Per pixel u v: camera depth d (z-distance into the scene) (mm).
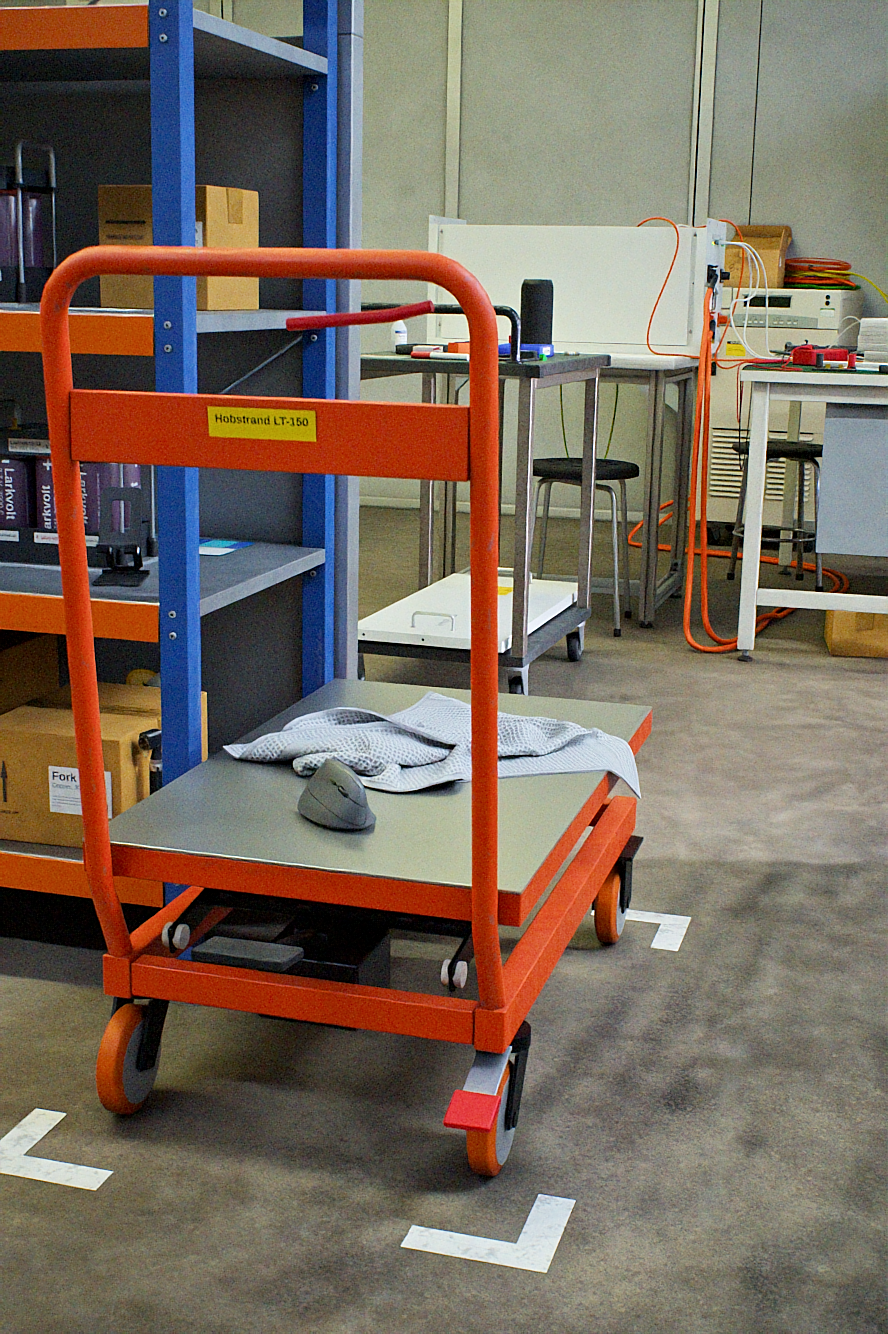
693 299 4678
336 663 2681
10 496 2366
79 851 2280
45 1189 1772
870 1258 1678
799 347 4444
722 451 6161
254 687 2730
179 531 2099
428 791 2044
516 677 3806
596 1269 1650
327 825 1893
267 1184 1792
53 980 2299
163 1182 1792
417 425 1556
